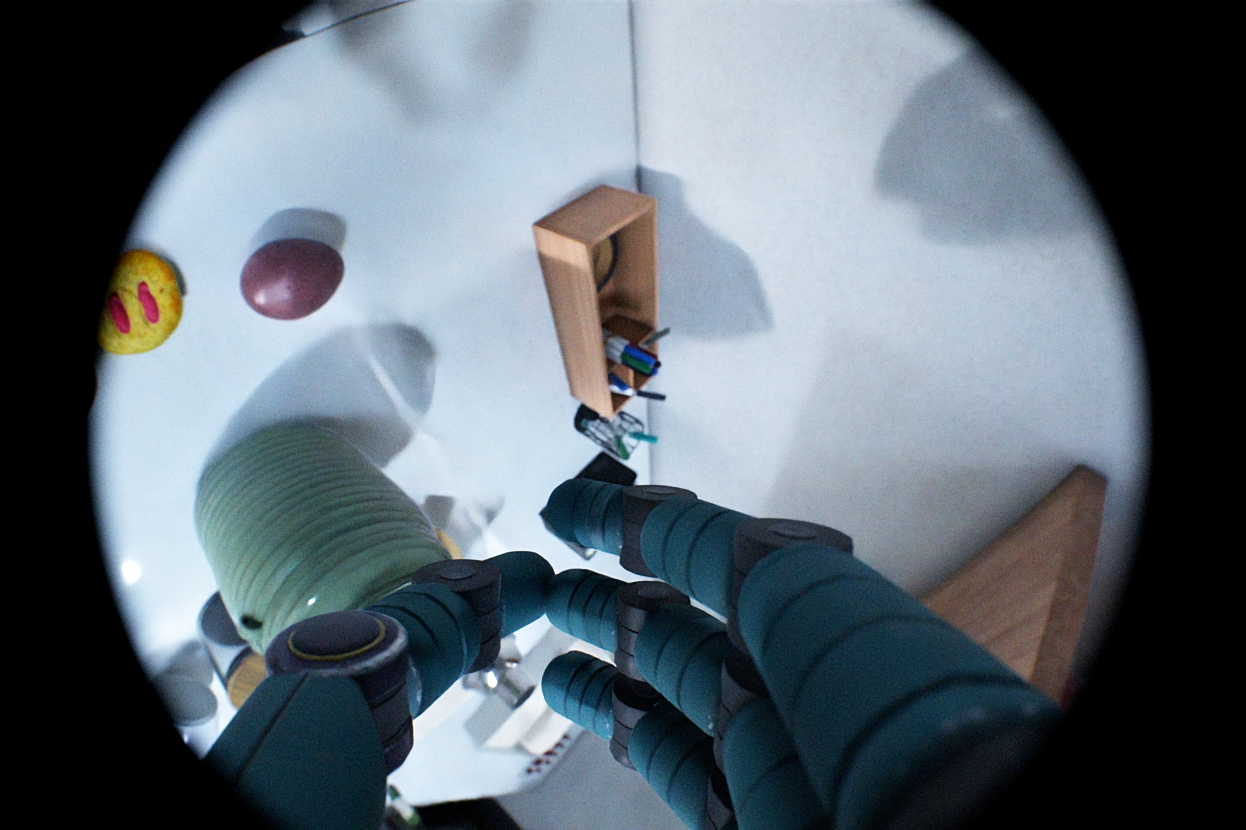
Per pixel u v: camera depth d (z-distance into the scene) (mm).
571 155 507
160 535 342
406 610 131
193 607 393
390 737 107
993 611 479
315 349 390
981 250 401
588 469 888
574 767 2181
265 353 356
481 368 562
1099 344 370
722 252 609
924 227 425
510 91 410
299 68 272
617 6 443
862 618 66
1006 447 510
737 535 112
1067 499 442
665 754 136
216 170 266
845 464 717
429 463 570
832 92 397
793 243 534
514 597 169
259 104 265
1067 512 427
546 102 446
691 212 599
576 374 678
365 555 301
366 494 341
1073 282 358
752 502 971
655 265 596
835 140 426
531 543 879
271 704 80
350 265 379
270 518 303
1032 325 409
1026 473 511
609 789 2111
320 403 418
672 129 533
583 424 791
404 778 939
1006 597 467
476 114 397
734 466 927
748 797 83
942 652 54
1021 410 470
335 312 389
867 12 329
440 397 533
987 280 415
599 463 895
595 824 2019
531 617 178
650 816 2026
